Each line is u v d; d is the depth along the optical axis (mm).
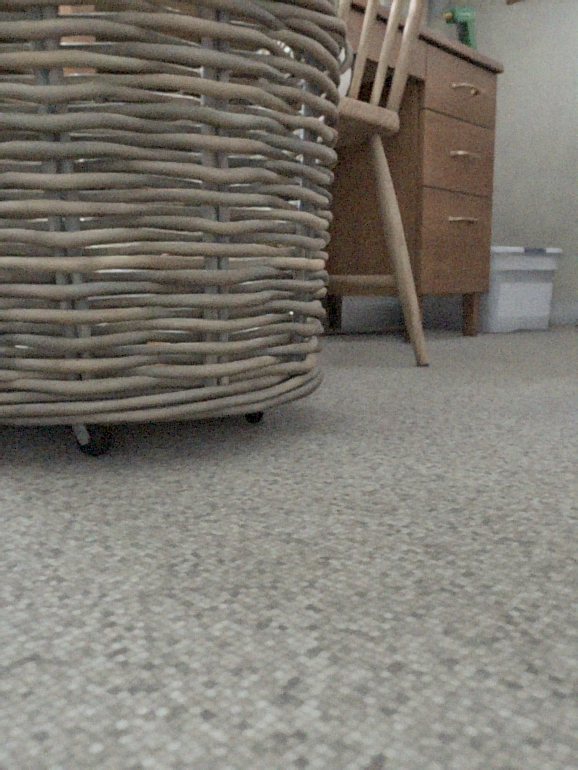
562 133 2484
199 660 295
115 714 258
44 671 287
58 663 293
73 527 456
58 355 577
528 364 1329
